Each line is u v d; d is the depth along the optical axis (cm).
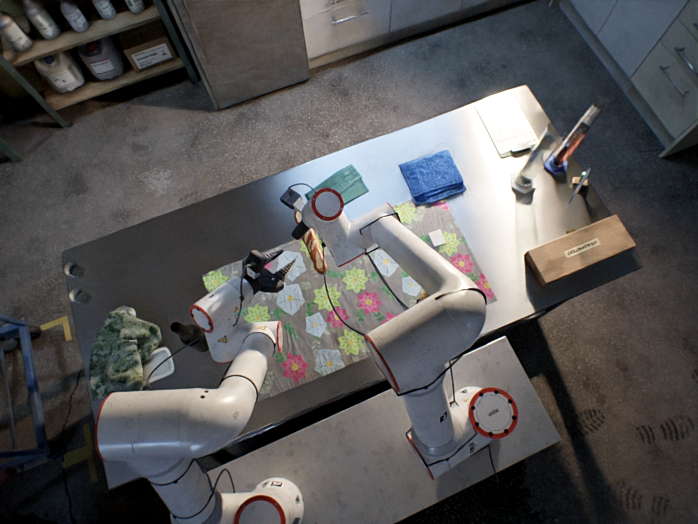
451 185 155.5
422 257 98.1
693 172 251.8
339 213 114.1
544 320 225.9
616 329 223.6
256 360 100.0
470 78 275.9
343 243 114.3
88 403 216.9
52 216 250.7
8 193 256.2
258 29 227.9
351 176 158.3
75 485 204.9
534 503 198.9
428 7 263.1
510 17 291.6
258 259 117.0
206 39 221.5
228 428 79.9
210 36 220.9
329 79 277.7
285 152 261.1
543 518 196.8
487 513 198.0
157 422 77.0
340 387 135.3
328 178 156.1
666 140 254.7
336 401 215.2
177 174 257.8
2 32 214.1
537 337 223.2
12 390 219.6
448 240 150.0
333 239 114.6
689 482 200.0
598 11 258.0
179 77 280.7
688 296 228.3
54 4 236.8
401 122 266.3
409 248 102.0
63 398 217.9
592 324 224.7
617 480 201.1
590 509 197.5
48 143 266.8
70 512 201.2
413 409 94.0
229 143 263.9
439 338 80.7
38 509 201.7
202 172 257.9
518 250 148.4
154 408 78.3
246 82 256.1
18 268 240.8
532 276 145.4
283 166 258.0
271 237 151.7
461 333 81.5
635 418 209.6
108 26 230.6
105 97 277.0
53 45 227.3
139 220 248.7
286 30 234.9
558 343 222.0
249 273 120.9
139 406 78.6
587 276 145.0
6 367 223.3
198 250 150.7
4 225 249.5
